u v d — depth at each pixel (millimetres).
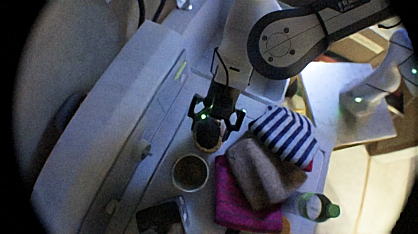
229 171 492
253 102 623
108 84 398
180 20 782
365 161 1560
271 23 240
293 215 505
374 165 1555
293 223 498
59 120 423
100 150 358
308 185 537
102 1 443
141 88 412
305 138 529
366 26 212
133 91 403
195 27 853
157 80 431
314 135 605
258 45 253
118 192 441
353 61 1108
